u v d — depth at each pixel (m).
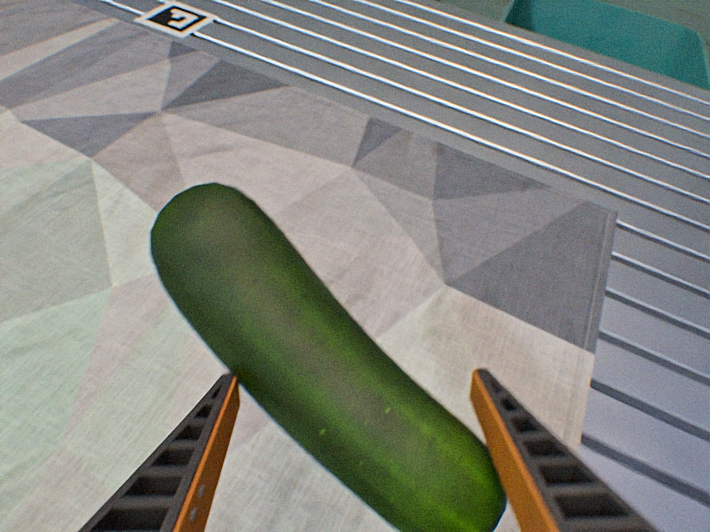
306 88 0.534
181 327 0.325
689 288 0.417
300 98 0.518
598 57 0.680
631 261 0.425
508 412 0.135
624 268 0.416
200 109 0.483
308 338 0.148
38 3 0.581
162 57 0.536
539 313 0.371
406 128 0.509
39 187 0.390
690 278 0.418
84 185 0.397
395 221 0.416
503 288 0.383
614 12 1.086
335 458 0.143
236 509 0.260
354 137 0.485
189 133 0.457
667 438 0.319
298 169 0.443
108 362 0.303
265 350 0.146
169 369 0.305
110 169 0.413
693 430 0.333
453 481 0.135
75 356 0.303
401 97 0.546
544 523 0.102
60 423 0.276
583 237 0.433
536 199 0.459
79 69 0.502
